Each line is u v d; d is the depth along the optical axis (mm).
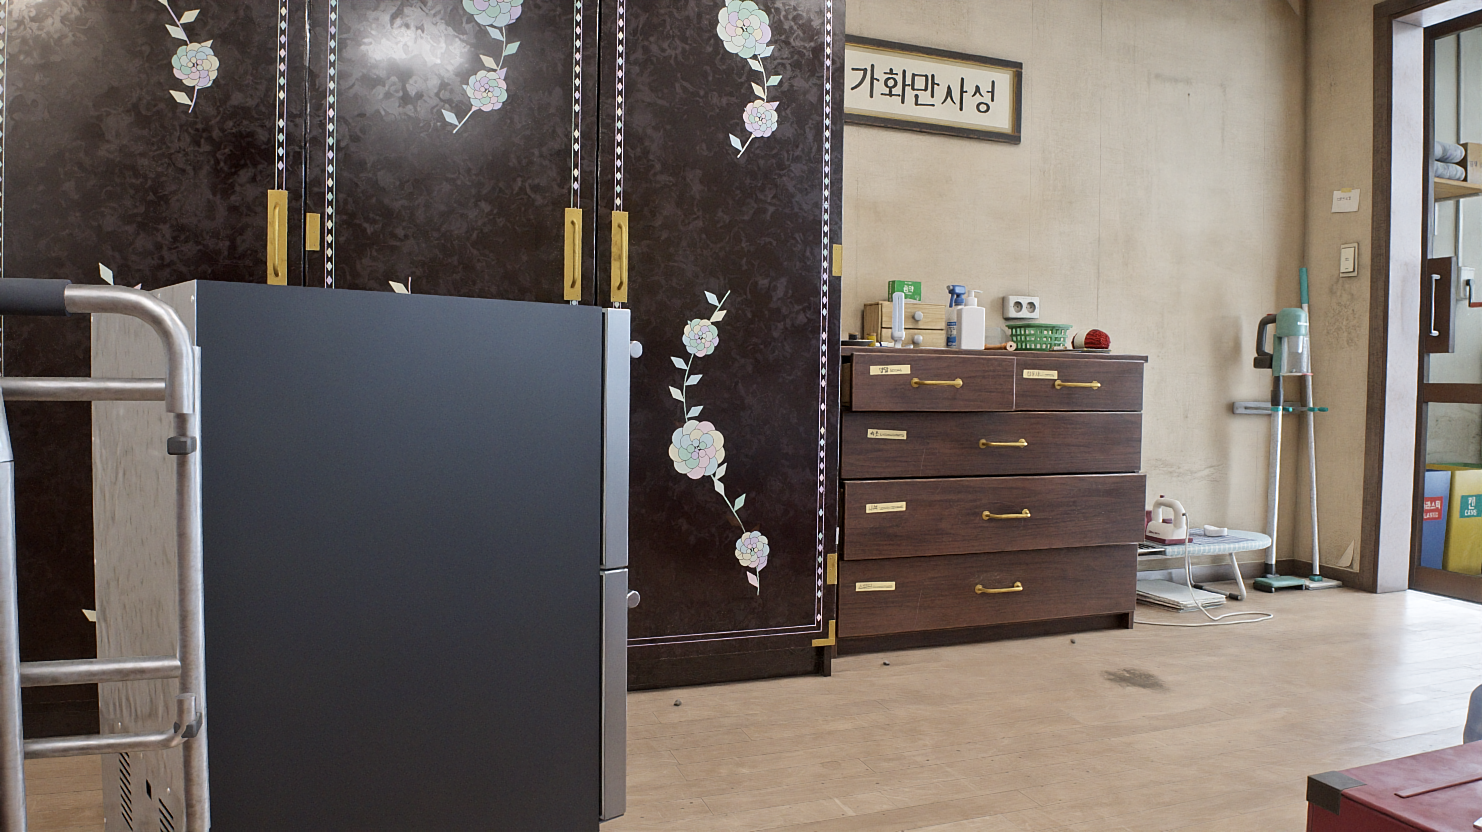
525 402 1264
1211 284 3523
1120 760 1875
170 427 1071
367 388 1119
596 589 1352
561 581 1312
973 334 2706
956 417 2630
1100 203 3342
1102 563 2814
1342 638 2774
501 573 1248
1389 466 3362
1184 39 3441
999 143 3197
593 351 1334
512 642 1263
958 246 3161
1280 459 3673
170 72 1855
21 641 1808
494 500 1238
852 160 3023
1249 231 3576
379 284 2003
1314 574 3619
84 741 838
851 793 1722
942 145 3127
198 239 1886
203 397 998
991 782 1773
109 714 1383
